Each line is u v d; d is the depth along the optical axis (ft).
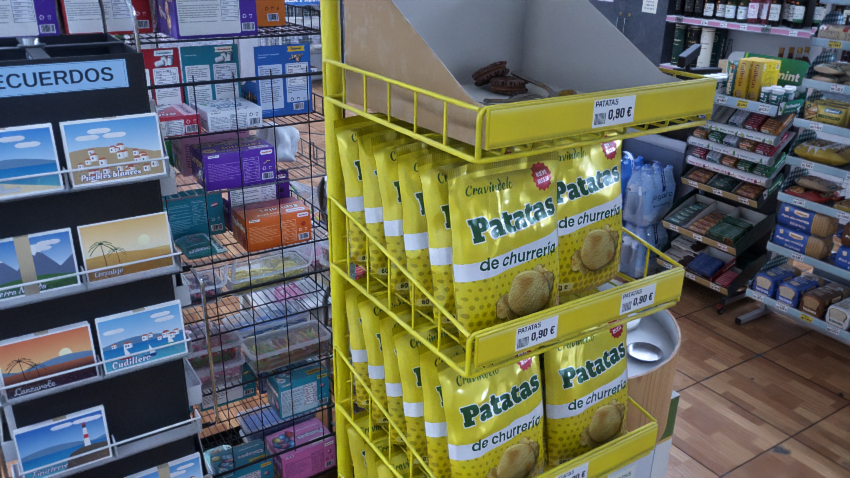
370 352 3.243
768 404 10.153
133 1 6.065
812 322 11.081
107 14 5.985
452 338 2.875
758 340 11.791
